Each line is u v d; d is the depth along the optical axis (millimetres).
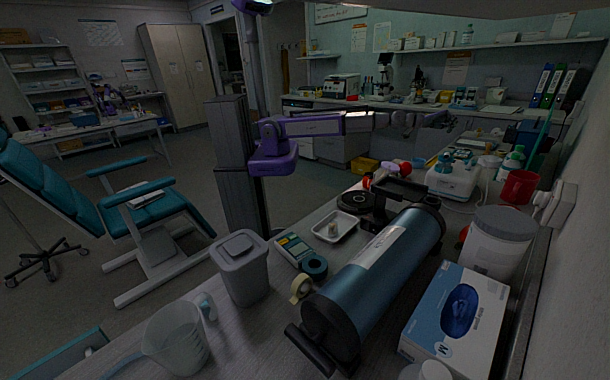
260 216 1463
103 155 4608
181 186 3202
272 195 2823
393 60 2834
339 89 2864
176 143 4959
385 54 2478
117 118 3372
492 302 464
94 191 3259
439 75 2568
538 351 346
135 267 1964
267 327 520
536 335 386
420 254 547
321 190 2843
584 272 311
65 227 2548
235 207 1351
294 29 4660
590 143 658
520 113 1818
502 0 360
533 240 684
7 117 4152
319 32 3375
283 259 689
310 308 427
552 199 543
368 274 467
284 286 609
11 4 3823
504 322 493
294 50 4812
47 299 1748
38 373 521
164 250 1894
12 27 3898
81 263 2051
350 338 387
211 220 2468
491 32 2165
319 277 608
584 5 525
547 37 1948
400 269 497
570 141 1188
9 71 3757
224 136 1173
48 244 2313
